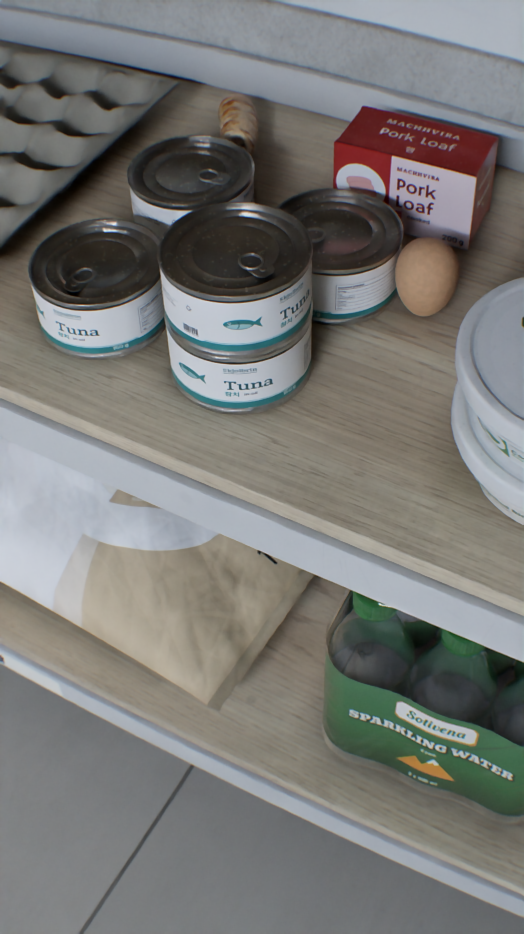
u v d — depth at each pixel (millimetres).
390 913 941
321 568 624
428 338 691
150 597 921
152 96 839
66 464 687
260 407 651
